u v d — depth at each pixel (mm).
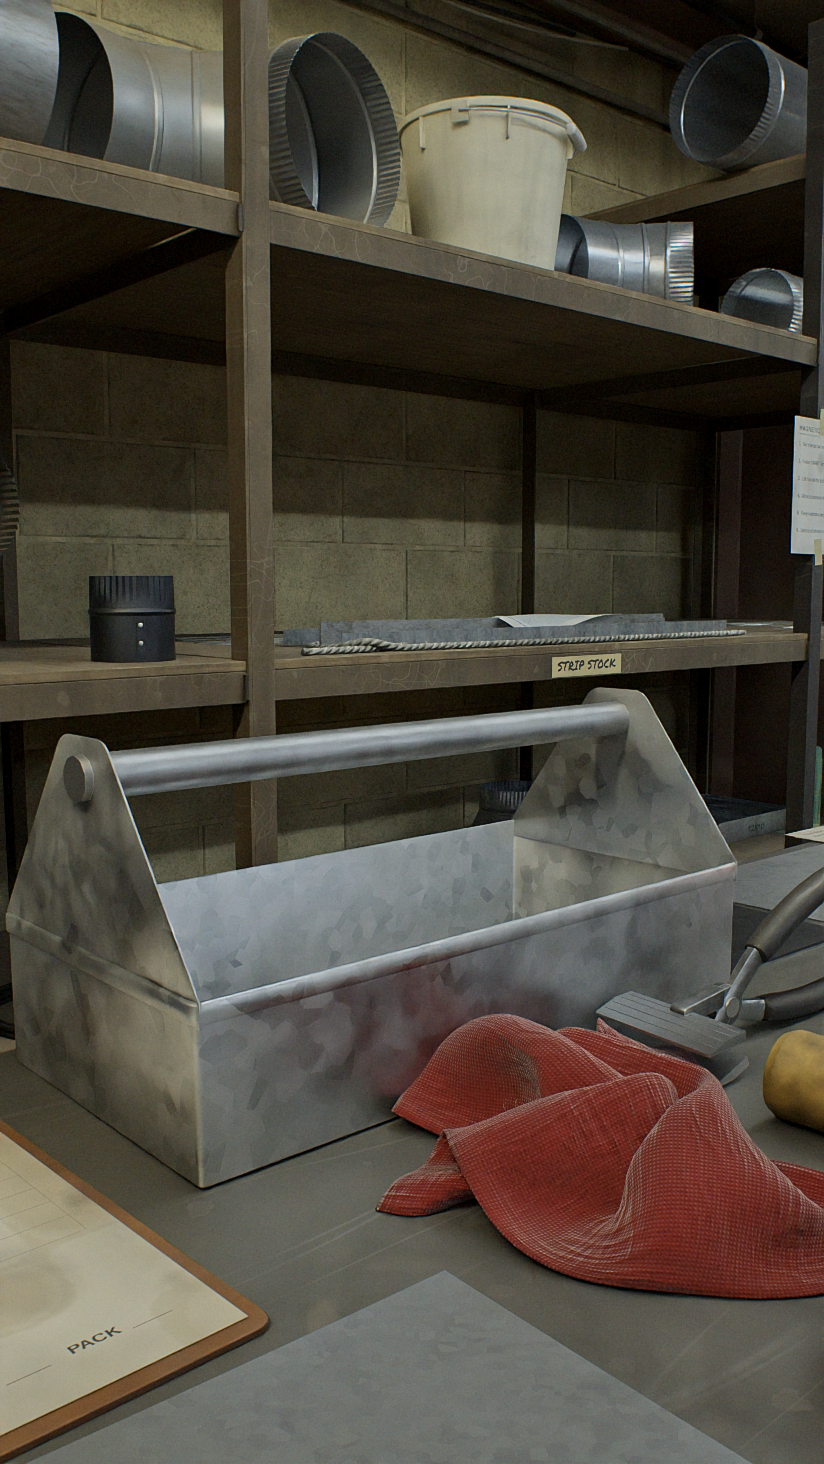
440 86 2575
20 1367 397
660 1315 433
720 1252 452
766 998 714
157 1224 497
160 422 2218
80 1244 474
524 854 913
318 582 2490
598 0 2864
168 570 2258
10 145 1201
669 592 3266
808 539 2230
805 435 2192
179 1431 371
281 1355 410
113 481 2167
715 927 765
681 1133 486
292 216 1430
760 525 3373
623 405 2942
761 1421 376
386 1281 456
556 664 1811
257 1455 361
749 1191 465
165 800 2302
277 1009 542
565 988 672
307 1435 370
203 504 2294
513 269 1677
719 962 771
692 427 3167
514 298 1855
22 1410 375
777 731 3389
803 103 2242
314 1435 370
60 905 607
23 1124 589
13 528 1373
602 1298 444
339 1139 575
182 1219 501
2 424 1966
